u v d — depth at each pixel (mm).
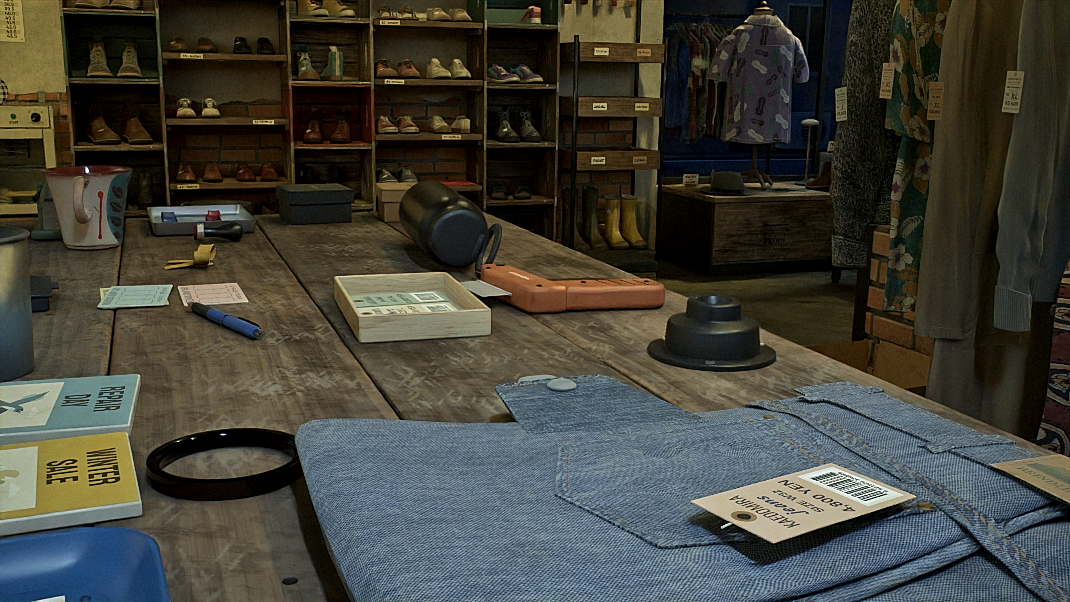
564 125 6264
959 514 436
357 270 1098
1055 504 454
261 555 450
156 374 713
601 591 370
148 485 523
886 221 2167
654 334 847
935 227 1837
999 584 396
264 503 504
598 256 4380
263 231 1367
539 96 6071
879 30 2046
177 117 5238
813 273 6203
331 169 5683
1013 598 387
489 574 368
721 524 428
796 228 6152
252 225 1333
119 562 421
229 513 492
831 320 5000
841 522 429
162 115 5146
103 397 634
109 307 902
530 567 378
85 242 1183
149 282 1018
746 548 411
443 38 5903
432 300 936
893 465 483
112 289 971
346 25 5671
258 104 5646
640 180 6511
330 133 5760
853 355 2938
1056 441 1712
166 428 606
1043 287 1759
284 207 1445
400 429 519
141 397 663
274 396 669
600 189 6431
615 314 915
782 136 6319
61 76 5281
